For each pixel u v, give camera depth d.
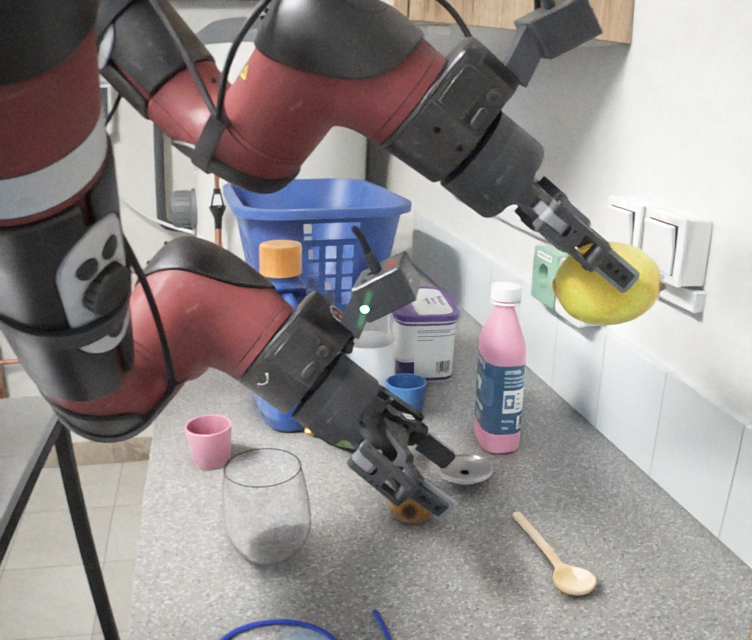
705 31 0.734
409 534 0.741
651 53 0.836
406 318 1.080
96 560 1.053
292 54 0.445
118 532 2.073
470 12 0.786
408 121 0.478
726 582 0.685
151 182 2.218
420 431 0.691
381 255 1.389
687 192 0.799
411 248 1.984
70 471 0.984
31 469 0.783
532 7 0.810
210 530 0.712
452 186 0.522
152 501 0.750
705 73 0.744
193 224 1.964
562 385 1.115
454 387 1.129
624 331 0.955
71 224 0.294
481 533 0.753
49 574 1.824
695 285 0.780
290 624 0.588
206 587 0.624
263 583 0.641
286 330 0.574
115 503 2.224
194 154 0.521
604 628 0.616
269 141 0.501
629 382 0.926
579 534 0.761
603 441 0.980
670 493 0.850
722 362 0.764
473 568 0.693
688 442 0.810
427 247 1.781
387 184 2.222
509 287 0.882
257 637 0.570
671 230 0.756
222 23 1.712
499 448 0.921
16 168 0.250
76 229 0.299
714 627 0.619
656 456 0.875
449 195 1.631
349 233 1.718
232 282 0.564
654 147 0.853
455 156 0.495
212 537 0.701
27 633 1.584
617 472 0.898
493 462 0.905
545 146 1.140
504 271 1.309
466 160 0.530
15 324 0.334
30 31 0.207
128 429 0.489
